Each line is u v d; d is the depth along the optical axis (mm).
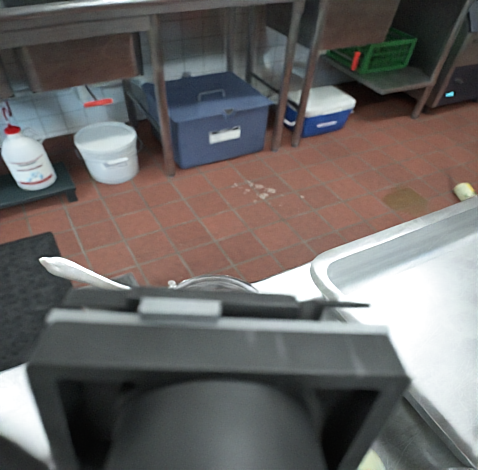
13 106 1882
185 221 1706
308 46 1719
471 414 341
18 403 329
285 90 1780
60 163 1795
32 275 1458
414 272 453
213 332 115
